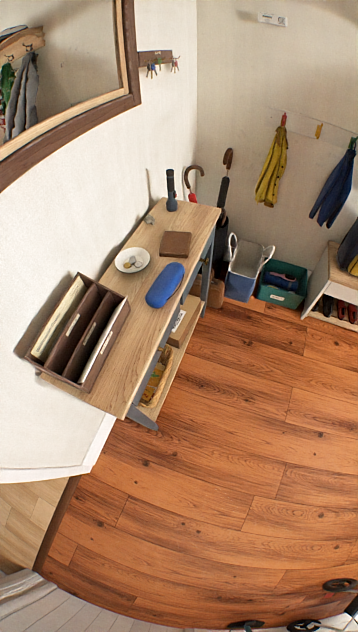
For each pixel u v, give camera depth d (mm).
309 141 912
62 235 536
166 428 1220
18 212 391
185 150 1049
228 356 1427
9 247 401
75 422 856
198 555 847
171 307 666
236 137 1043
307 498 976
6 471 482
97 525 930
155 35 438
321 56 514
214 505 1000
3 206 353
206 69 775
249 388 1323
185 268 737
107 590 680
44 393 633
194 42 638
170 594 691
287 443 1150
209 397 1304
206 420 1239
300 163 1027
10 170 303
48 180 429
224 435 1193
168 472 1098
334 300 1541
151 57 486
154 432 1209
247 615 530
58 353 517
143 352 600
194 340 1486
